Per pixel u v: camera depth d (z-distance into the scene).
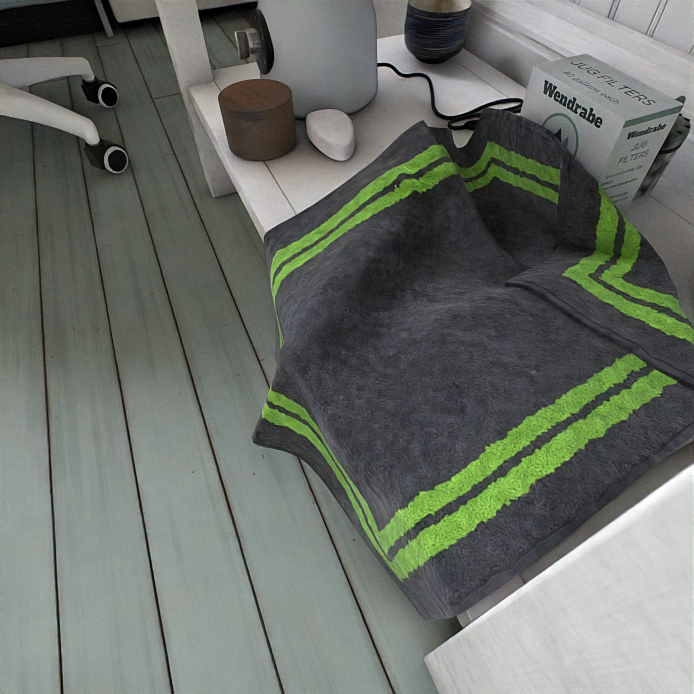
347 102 0.626
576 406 0.338
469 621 0.279
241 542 0.496
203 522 0.509
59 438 0.574
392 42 0.817
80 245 0.799
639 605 0.113
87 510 0.519
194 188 0.898
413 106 0.671
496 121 0.541
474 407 0.343
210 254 0.780
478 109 0.655
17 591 0.469
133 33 1.398
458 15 0.689
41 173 0.937
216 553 0.489
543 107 0.451
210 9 1.519
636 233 0.408
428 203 0.466
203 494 0.528
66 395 0.612
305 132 0.629
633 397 0.342
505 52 0.750
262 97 0.558
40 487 0.536
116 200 0.878
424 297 0.430
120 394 0.612
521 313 0.393
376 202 0.461
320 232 0.474
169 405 0.601
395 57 0.777
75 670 0.428
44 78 0.960
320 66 0.583
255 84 0.580
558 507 0.297
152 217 0.844
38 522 0.511
